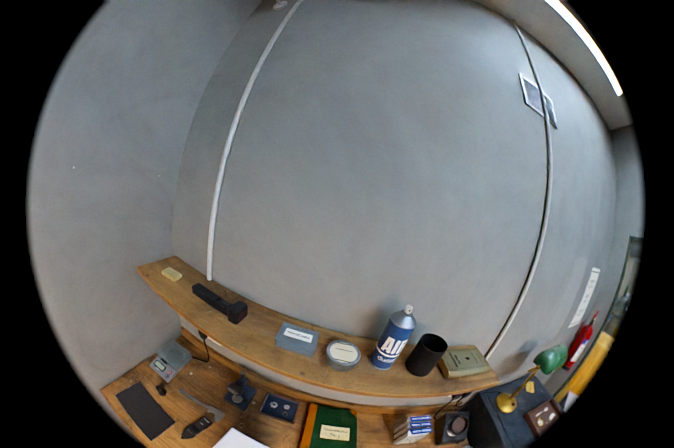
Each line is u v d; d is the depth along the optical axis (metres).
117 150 0.252
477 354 0.319
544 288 0.345
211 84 0.509
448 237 0.414
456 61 0.385
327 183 0.454
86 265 0.152
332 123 0.448
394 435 0.289
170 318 0.517
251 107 0.482
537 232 0.359
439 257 0.418
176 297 0.348
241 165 0.489
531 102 0.330
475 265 0.402
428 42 0.395
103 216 0.235
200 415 0.211
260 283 0.490
